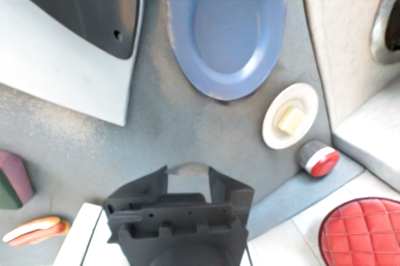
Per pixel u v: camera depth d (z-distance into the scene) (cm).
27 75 8.0
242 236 7.5
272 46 10.6
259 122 18.2
